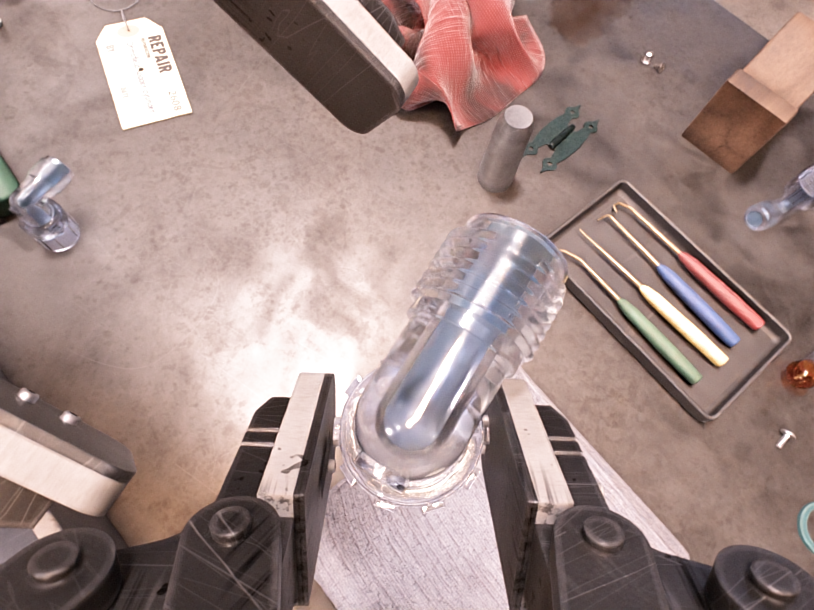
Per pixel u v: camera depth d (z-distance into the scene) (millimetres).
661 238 469
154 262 434
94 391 395
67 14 515
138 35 512
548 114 520
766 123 458
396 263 451
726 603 64
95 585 61
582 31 561
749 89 456
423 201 474
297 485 78
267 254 445
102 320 414
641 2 583
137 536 365
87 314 415
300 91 506
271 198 463
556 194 488
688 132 515
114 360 404
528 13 564
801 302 469
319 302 434
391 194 474
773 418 430
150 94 489
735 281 452
